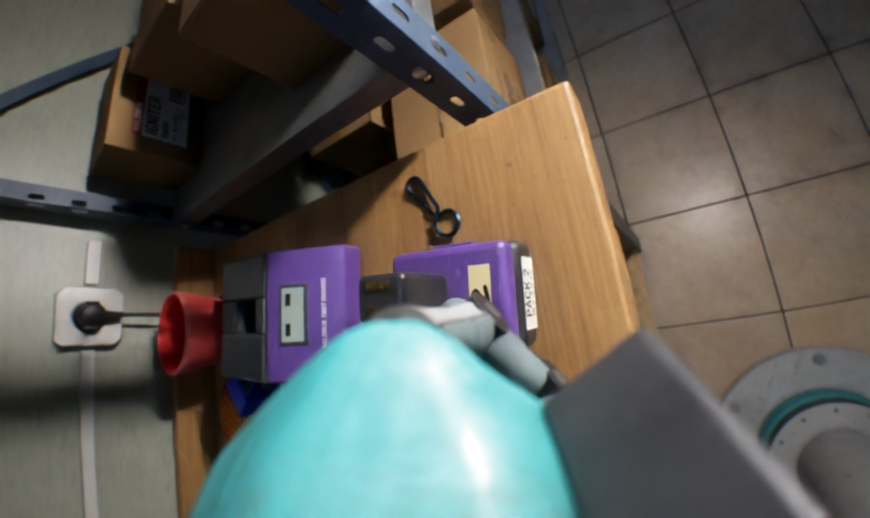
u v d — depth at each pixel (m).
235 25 0.276
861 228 0.685
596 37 1.114
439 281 0.240
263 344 0.338
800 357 0.699
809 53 0.771
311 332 0.334
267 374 0.332
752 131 0.840
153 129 0.453
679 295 0.903
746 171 0.841
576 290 0.242
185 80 0.433
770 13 0.828
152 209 0.526
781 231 0.784
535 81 0.635
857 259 0.684
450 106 0.334
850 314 0.680
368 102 0.318
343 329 0.332
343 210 0.399
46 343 0.400
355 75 0.305
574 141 0.255
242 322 0.384
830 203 0.727
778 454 0.634
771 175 0.807
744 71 0.860
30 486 0.343
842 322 0.688
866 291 0.666
